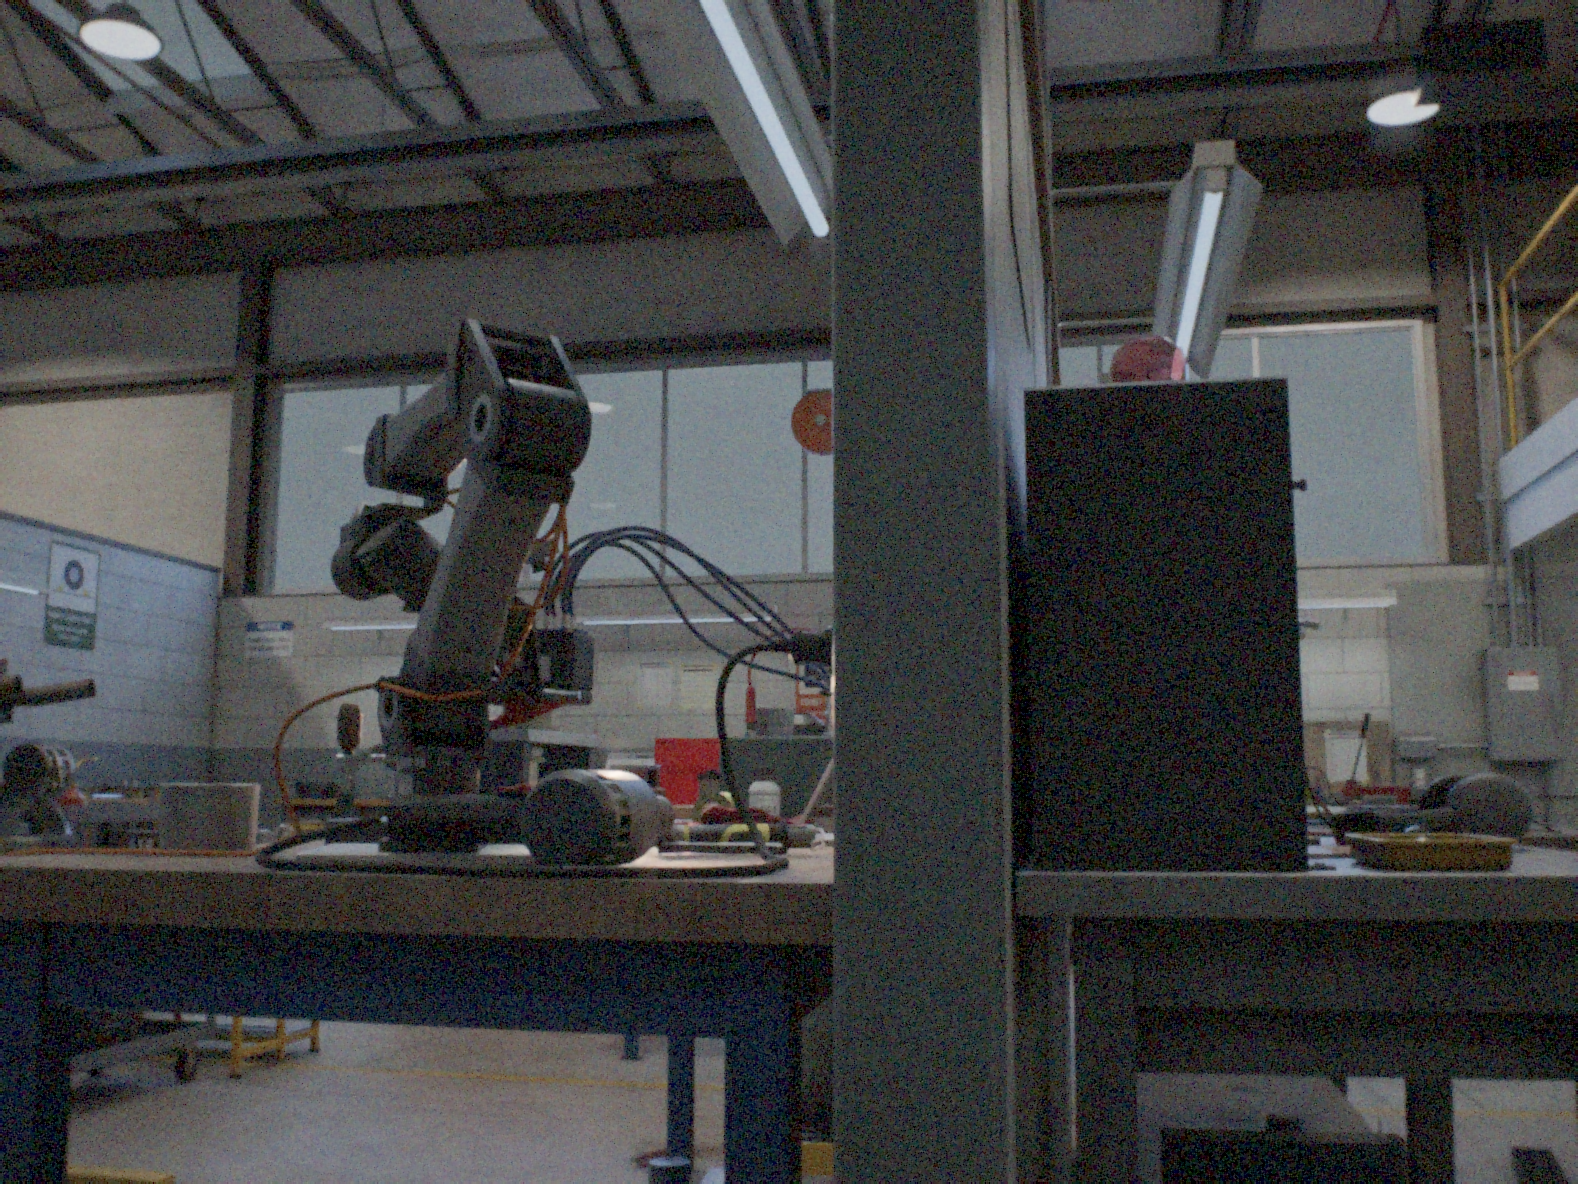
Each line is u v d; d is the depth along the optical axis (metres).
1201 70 6.982
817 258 9.381
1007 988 0.975
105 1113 4.196
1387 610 8.257
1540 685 7.920
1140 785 1.055
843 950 0.885
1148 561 1.074
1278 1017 1.090
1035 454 1.101
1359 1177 1.477
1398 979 1.039
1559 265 8.460
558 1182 3.534
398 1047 5.384
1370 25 8.066
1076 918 1.082
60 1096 1.087
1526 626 8.086
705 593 1.644
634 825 1.047
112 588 8.658
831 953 1.175
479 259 9.861
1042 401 1.105
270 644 9.628
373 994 1.023
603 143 7.779
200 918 0.994
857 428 0.926
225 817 1.236
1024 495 1.471
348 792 8.480
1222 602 1.060
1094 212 9.059
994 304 1.022
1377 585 8.293
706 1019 0.974
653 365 9.474
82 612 8.382
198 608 9.522
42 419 10.402
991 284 0.986
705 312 9.485
